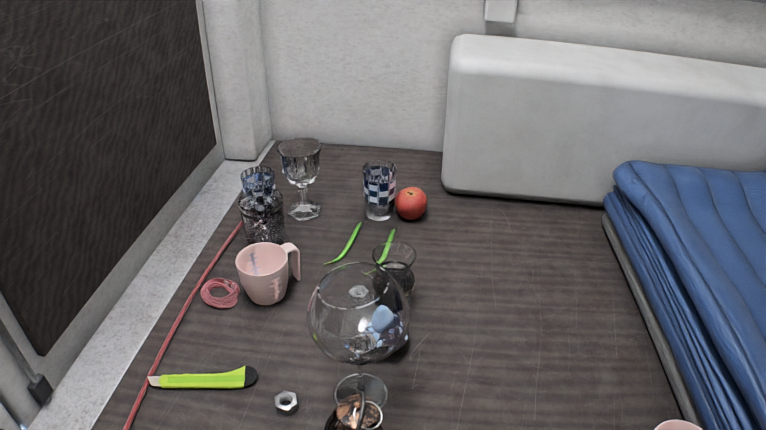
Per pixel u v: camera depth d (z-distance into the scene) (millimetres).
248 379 736
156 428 667
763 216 862
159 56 921
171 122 998
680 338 691
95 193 777
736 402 556
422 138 1333
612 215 973
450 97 1031
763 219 857
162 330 822
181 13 977
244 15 1106
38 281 657
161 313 857
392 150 1339
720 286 654
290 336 820
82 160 737
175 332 820
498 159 1078
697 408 615
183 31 996
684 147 985
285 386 737
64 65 669
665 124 966
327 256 988
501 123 1031
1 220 582
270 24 1219
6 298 607
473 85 996
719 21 1029
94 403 694
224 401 711
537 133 1030
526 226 1065
